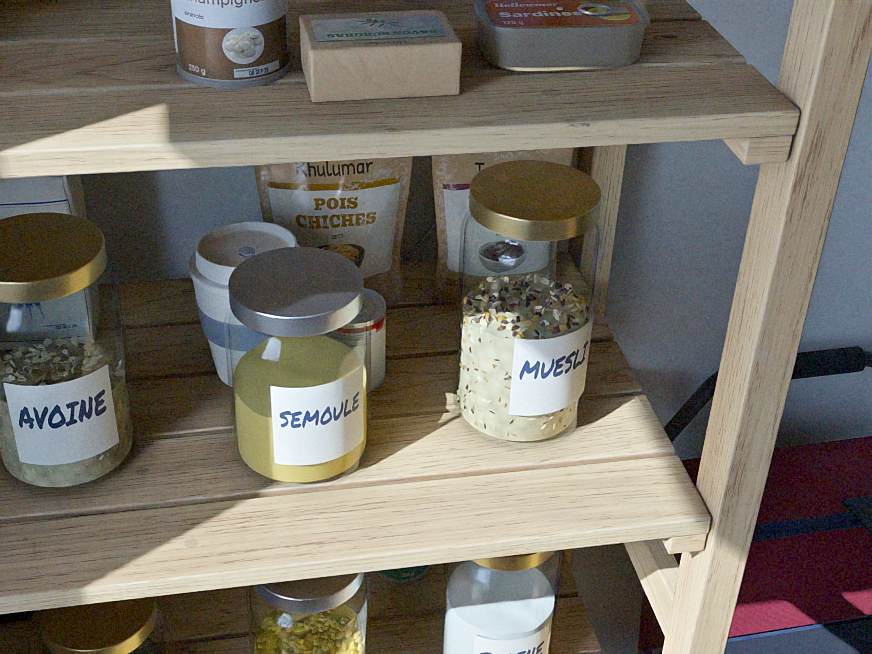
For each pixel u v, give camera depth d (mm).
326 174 1014
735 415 834
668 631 1003
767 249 765
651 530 881
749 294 796
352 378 860
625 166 1168
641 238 1219
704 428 1383
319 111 683
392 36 694
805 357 1288
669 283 1257
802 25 698
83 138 645
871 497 1205
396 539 857
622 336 1285
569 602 1243
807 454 1278
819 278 1291
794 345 799
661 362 1316
